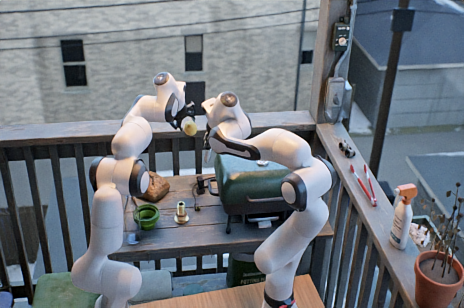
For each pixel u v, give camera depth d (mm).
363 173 2426
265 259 1964
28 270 2987
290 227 1905
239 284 2900
